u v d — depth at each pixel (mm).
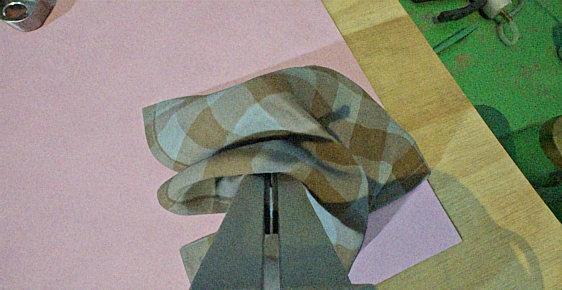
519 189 172
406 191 163
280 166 93
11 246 146
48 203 153
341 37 205
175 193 107
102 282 142
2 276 141
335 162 111
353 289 56
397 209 163
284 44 200
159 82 183
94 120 172
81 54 187
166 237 150
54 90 177
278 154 96
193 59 191
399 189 164
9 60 183
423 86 195
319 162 113
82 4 202
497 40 460
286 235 73
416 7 476
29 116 170
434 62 203
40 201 154
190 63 190
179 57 191
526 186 173
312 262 65
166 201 110
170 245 149
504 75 436
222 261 65
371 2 220
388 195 163
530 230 164
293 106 106
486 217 165
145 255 147
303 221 78
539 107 418
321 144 110
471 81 429
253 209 81
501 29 468
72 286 141
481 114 409
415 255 154
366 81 193
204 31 200
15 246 146
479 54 448
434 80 197
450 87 196
